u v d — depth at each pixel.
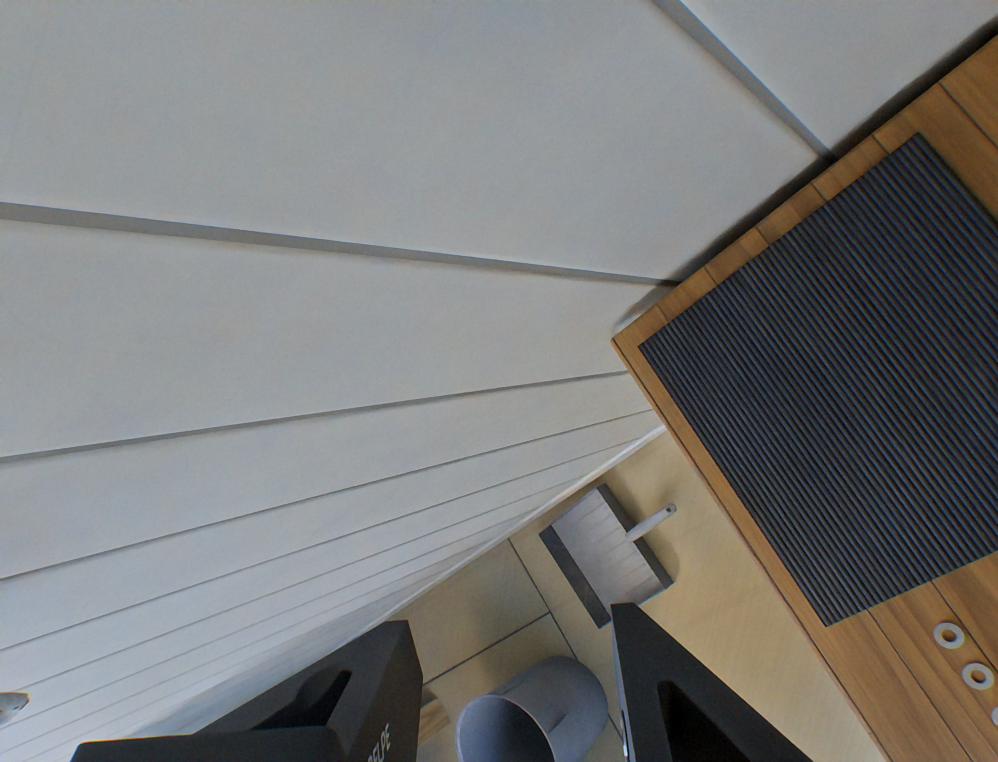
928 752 0.495
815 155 0.508
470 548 1.602
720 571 1.484
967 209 0.458
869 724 0.514
